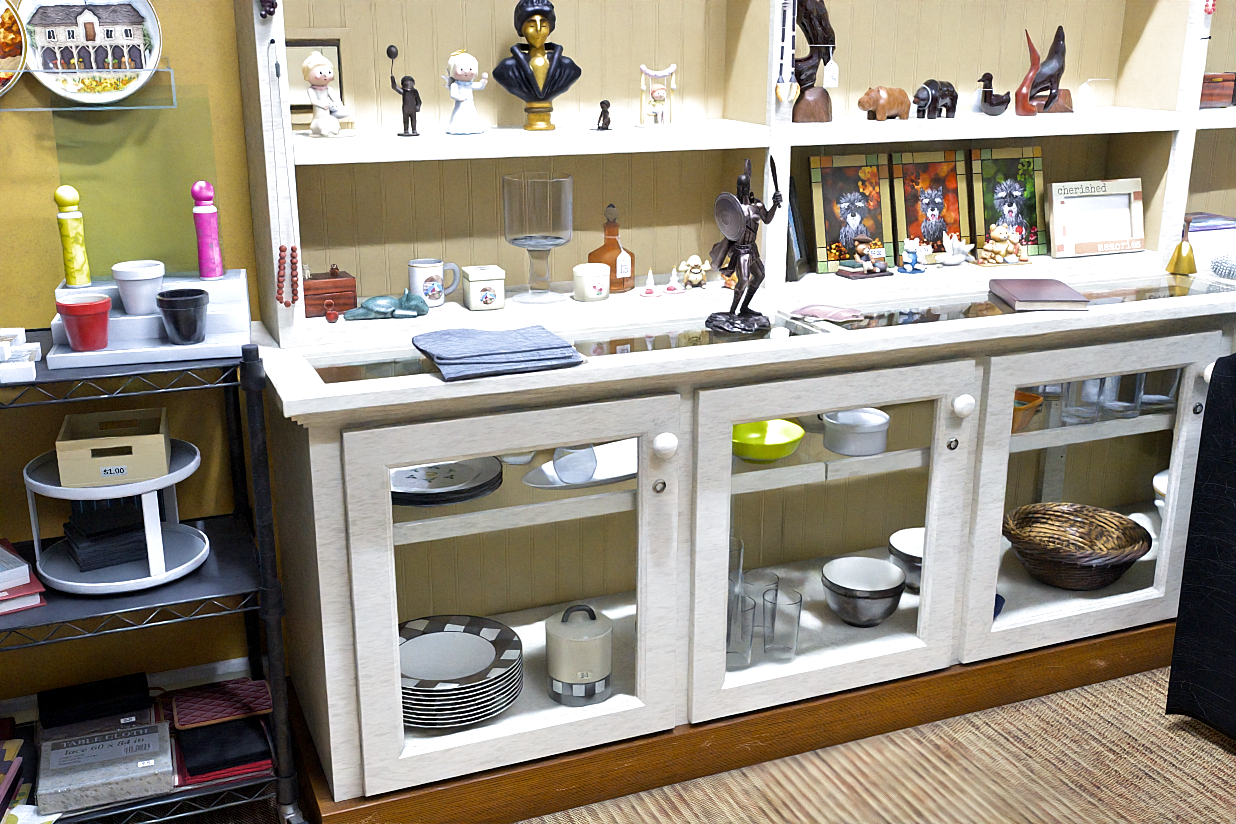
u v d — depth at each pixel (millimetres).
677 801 2179
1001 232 2535
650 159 2382
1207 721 2348
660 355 1979
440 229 2264
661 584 2112
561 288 2317
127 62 1984
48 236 2035
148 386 2156
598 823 2119
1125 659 2584
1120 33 2718
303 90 2097
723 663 2210
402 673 2127
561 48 2131
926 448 2268
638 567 2097
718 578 2154
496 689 2102
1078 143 2754
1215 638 2303
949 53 2569
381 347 2034
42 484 1864
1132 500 3113
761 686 2253
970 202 2688
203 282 1957
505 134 2078
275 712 1994
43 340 1965
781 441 2140
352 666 1959
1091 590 2635
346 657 1951
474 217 2282
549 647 2172
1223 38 2828
